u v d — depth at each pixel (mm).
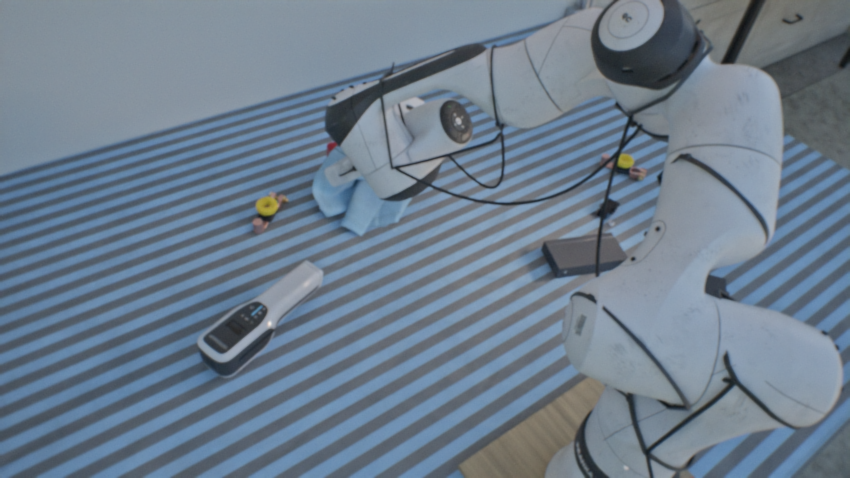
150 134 1315
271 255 1106
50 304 990
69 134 1216
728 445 926
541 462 867
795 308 1135
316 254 1118
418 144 903
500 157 1372
